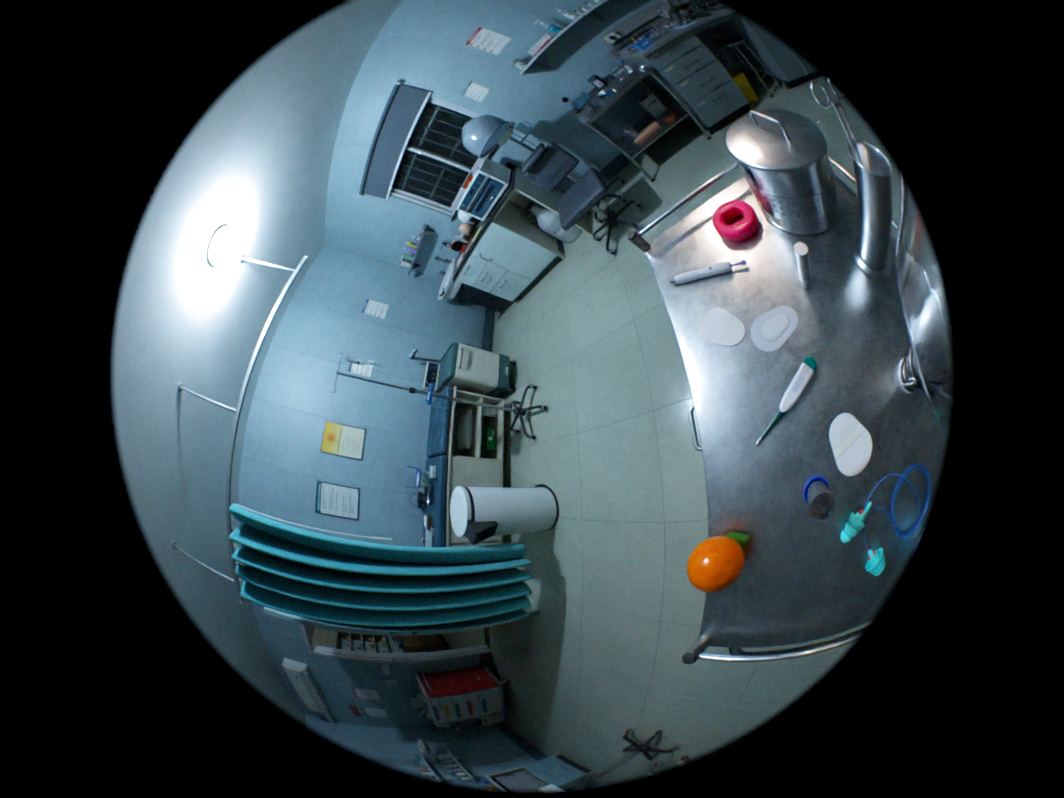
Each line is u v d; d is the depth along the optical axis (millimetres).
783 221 202
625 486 1303
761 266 261
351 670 832
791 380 215
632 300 1571
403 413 2477
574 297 2123
